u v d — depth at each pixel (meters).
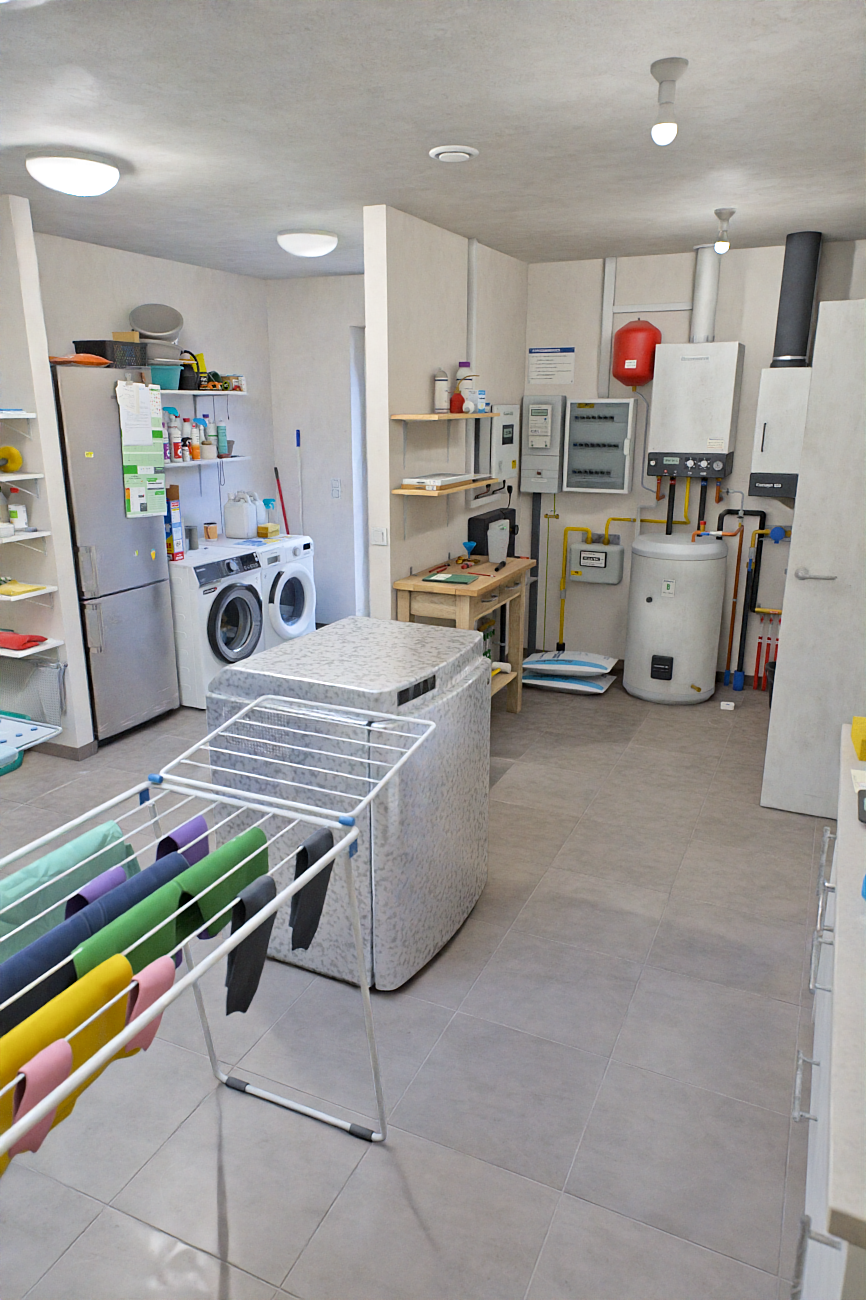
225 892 1.670
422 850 2.614
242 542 5.569
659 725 4.850
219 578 4.982
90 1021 1.229
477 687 2.825
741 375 5.053
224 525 6.126
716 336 5.106
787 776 3.800
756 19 1.971
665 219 4.120
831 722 3.668
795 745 3.753
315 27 2.003
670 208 3.884
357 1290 1.797
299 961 2.741
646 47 2.116
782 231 4.444
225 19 1.966
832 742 3.687
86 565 4.237
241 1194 2.007
